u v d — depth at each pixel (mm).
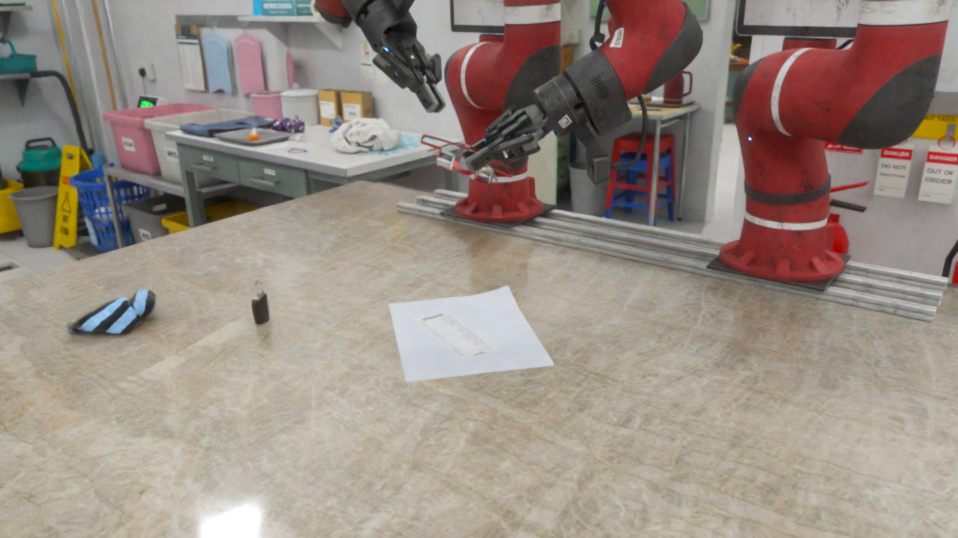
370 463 835
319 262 1472
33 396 998
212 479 815
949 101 1766
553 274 1379
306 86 3341
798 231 1258
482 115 1571
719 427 887
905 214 1892
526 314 1210
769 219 1271
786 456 830
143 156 3592
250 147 2729
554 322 1178
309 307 1259
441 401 958
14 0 4712
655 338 1116
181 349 1119
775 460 824
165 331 1182
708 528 723
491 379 1009
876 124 1018
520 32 1342
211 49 3688
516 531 724
